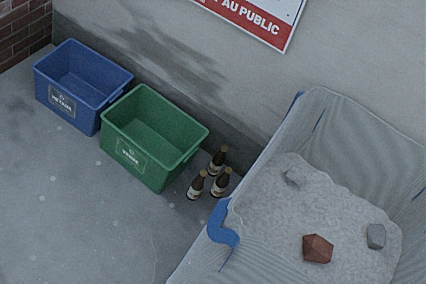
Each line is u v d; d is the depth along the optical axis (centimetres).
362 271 113.6
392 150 119.0
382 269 111.8
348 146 132.7
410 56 110.8
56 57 228.3
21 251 169.4
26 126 217.4
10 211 183.2
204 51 180.0
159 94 202.0
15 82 239.2
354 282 112.0
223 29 167.7
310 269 118.2
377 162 125.0
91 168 199.0
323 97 133.6
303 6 133.7
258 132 174.5
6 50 236.8
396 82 117.8
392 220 125.7
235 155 189.7
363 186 132.3
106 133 196.6
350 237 123.2
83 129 211.7
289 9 138.3
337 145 136.3
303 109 138.0
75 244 171.4
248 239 98.3
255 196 140.8
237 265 102.7
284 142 148.7
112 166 199.5
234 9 156.3
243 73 168.8
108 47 225.6
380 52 119.3
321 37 135.4
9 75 243.1
